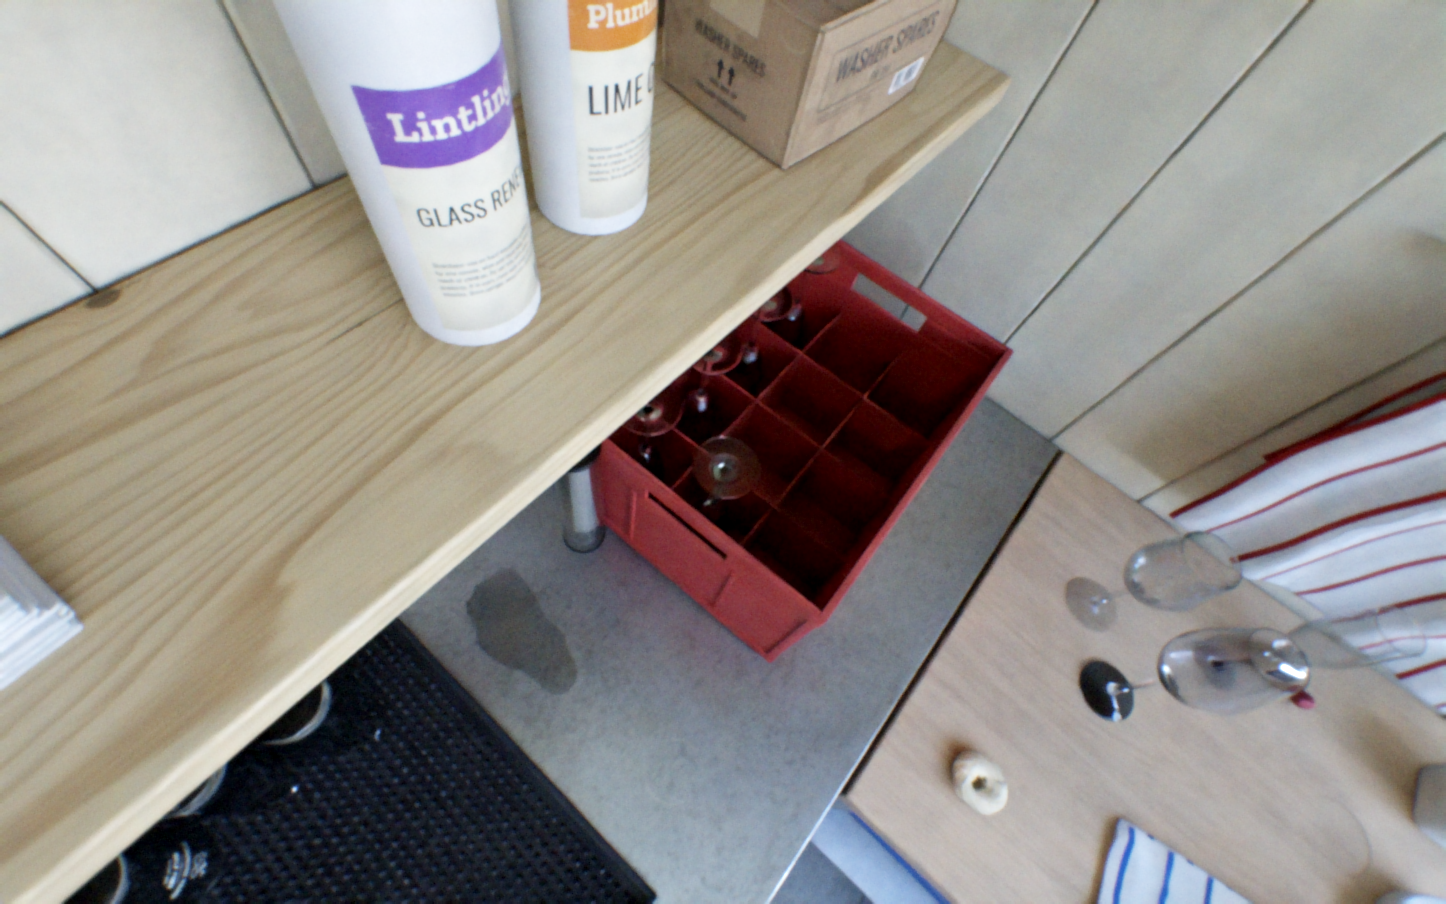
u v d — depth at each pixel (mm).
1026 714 728
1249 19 520
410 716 631
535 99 352
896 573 792
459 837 595
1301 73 520
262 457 324
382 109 238
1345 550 658
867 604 767
